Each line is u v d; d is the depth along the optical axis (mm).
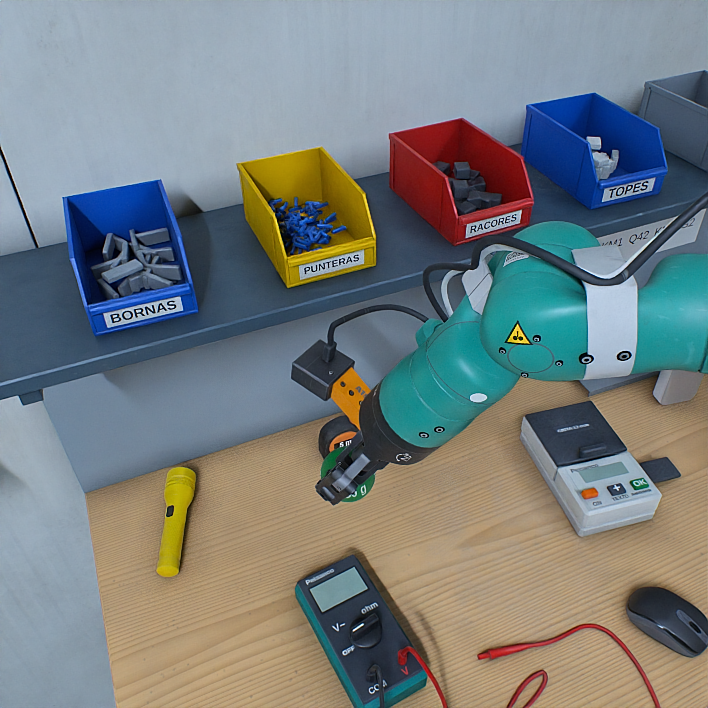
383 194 895
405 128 931
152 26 736
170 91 783
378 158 943
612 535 980
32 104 736
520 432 1135
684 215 361
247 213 833
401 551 969
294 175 842
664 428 1133
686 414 1156
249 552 975
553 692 818
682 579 925
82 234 784
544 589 919
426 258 777
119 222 791
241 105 825
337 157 918
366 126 907
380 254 786
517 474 1068
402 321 1106
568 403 1182
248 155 867
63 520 1122
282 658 858
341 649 821
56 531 1131
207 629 889
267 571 951
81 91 747
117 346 672
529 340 397
